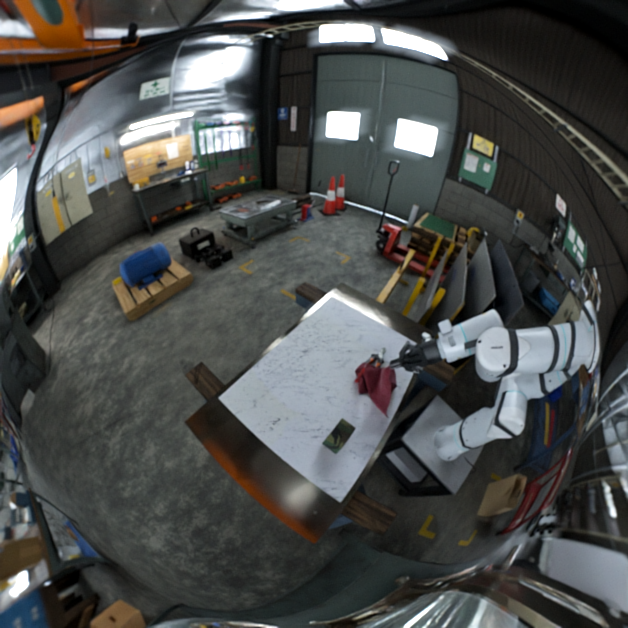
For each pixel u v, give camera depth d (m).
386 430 0.632
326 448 0.593
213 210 3.887
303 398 0.712
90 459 0.820
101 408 1.121
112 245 2.976
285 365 0.803
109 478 0.785
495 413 0.421
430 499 0.852
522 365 0.279
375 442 0.603
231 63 2.173
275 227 2.927
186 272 2.086
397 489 0.932
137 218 3.149
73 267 2.435
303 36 1.676
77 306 1.862
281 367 0.796
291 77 2.904
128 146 2.168
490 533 0.429
